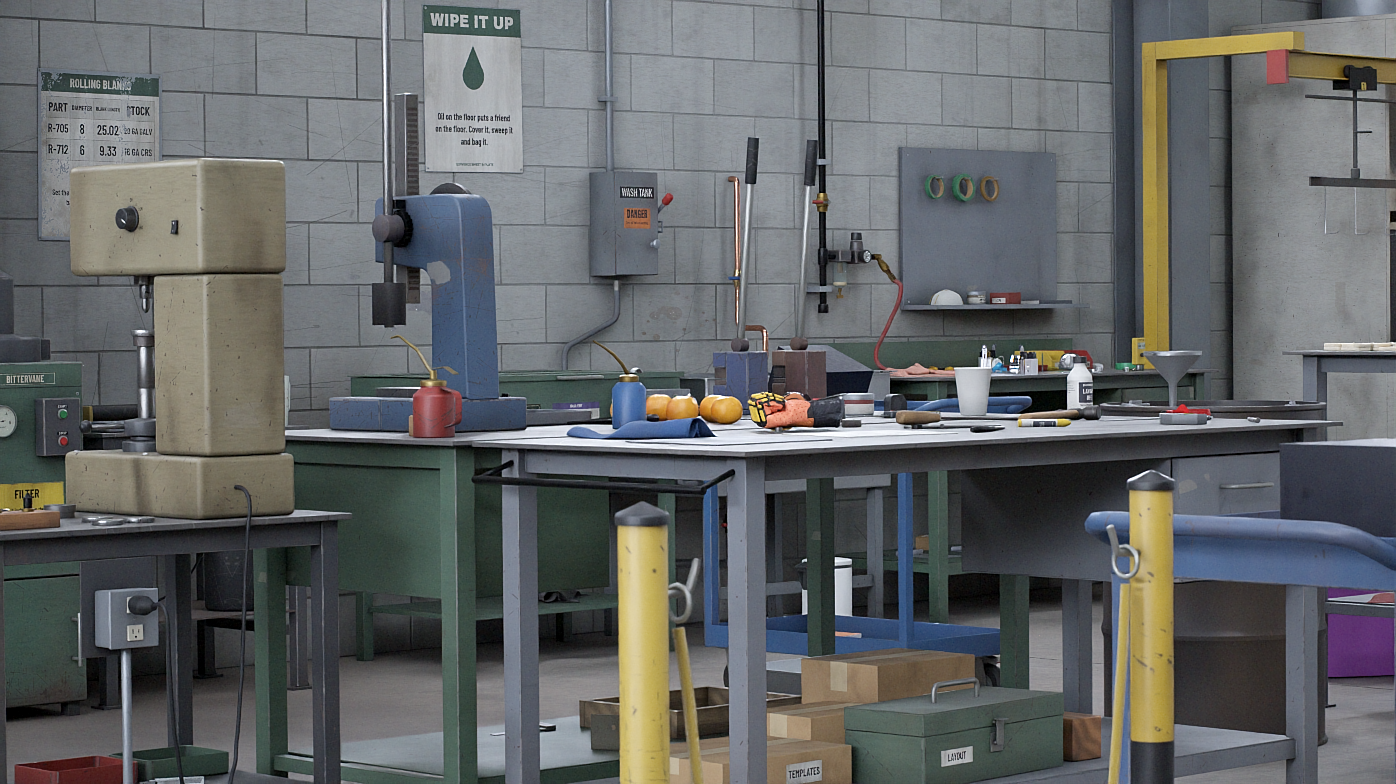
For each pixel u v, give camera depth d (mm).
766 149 12425
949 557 12289
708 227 12228
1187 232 13648
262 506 6539
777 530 12291
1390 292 14300
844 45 12701
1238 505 7100
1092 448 6794
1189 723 8537
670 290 12102
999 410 9488
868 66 12792
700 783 3279
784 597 12518
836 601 11452
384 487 6942
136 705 9785
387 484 6934
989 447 6580
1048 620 12174
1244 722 8519
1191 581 6997
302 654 10177
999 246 13288
